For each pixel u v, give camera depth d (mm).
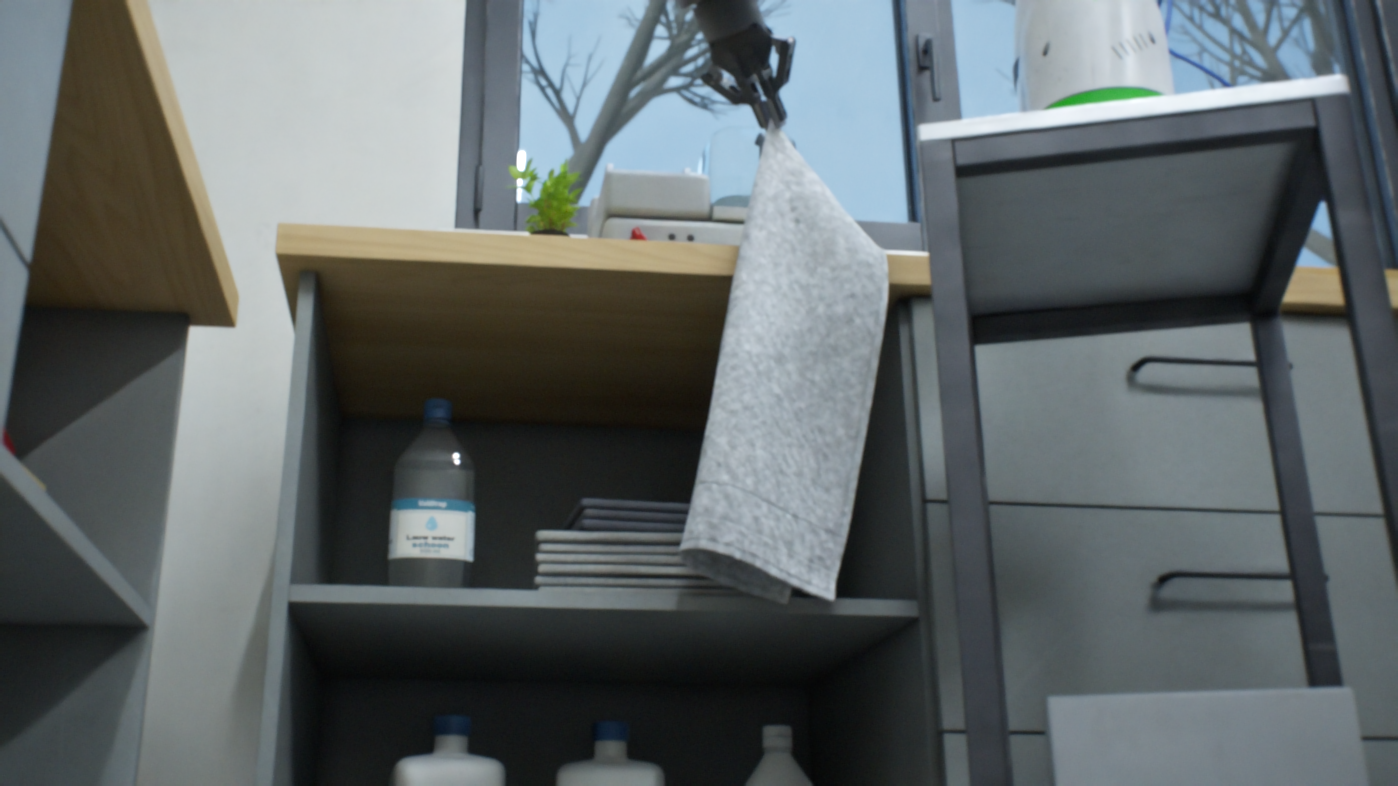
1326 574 1705
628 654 1937
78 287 1546
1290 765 1079
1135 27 1417
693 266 1767
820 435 1690
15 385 1560
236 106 2479
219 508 2235
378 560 2196
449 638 1831
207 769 2100
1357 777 1065
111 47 1121
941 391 1174
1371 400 1094
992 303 1582
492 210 2533
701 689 2181
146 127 1234
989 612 1106
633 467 2291
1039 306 1590
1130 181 1321
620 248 1765
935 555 1698
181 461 2254
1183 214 1383
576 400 2193
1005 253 1464
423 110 2516
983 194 1346
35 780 1424
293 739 1745
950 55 2778
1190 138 1199
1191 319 1557
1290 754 1081
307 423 1742
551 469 2275
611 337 1956
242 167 2441
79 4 1069
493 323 1911
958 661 1657
